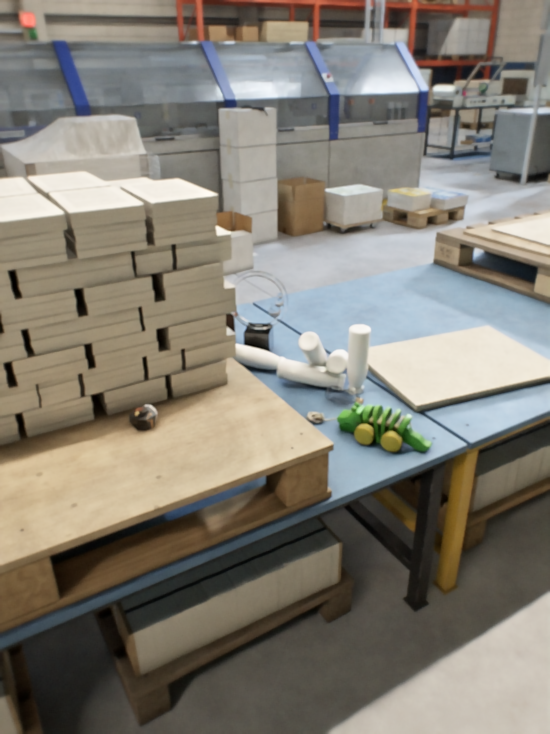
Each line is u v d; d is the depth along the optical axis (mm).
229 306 1327
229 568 1441
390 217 5569
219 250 1277
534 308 2161
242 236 4219
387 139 5729
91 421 1260
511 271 2542
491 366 1705
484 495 1807
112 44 4589
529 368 1691
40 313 1124
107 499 1033
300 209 5096
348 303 2228
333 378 1626
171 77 4849
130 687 1317
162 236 1187
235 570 1435
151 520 1181
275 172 4820
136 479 1082
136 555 1073
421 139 5944
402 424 1356
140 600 1360
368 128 5571
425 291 2334
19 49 4350
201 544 1099
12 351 1122
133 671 1352
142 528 1161
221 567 1446
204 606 1356
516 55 15448
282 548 1498
